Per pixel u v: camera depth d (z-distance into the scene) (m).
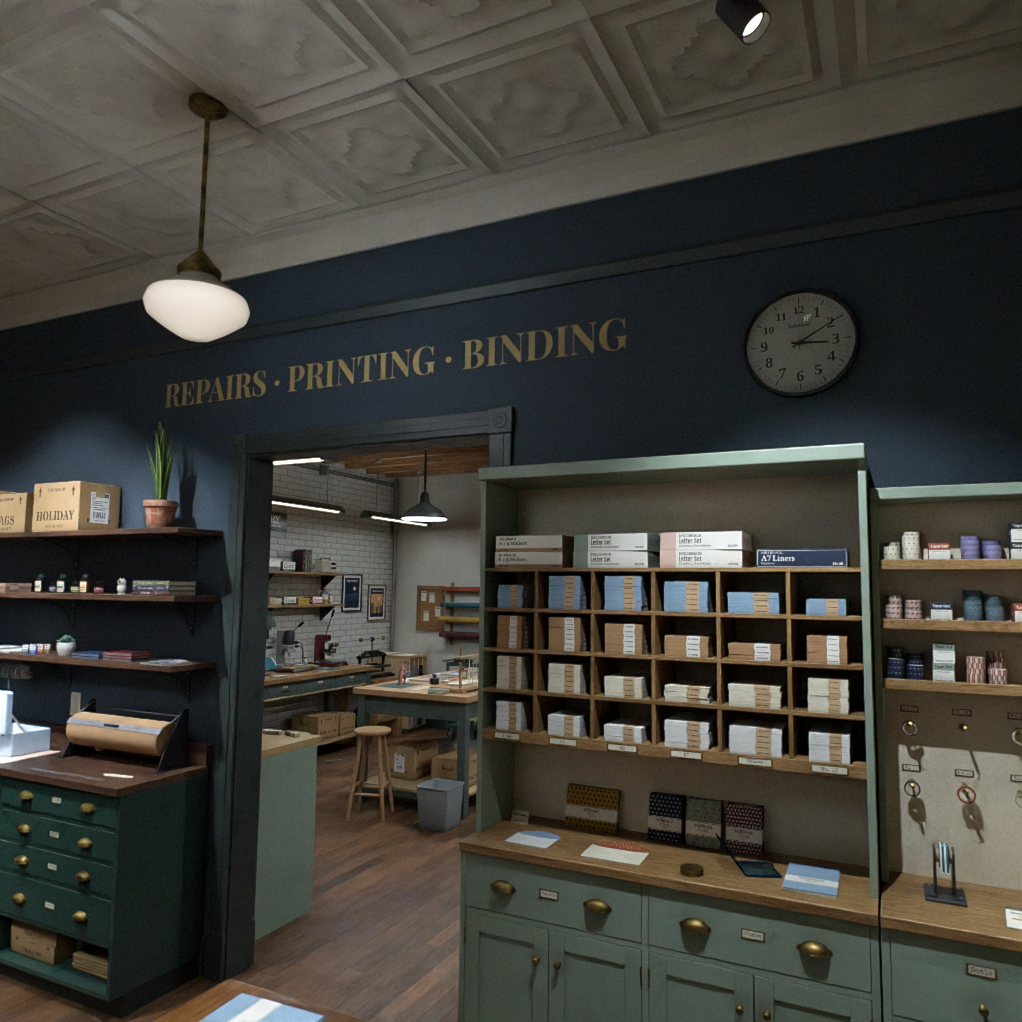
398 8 2.143
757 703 2.235
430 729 9.365
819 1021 2.004
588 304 2.882
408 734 9.029
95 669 3.882
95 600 3.929
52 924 3.178
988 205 2.318
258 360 3.587
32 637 4.121
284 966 3.483
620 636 2.430
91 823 3.137
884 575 2.336
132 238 3.584
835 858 2.332
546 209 2.981
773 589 2.479
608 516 2.744
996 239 2.318
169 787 3.279
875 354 2.436
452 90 2.487
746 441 2.585
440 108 2.572
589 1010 2.268
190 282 2.353
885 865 2.166
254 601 3.561
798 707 2.249
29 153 2.889
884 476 2.393
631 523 2.705
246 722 3.495
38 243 3.651
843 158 2.531
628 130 2.694
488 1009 2.405
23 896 3.268
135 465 3.889
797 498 2.472
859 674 2.348
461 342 3.111
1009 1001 1.829
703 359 2.674
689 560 2.372
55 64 2.383
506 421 2.961
